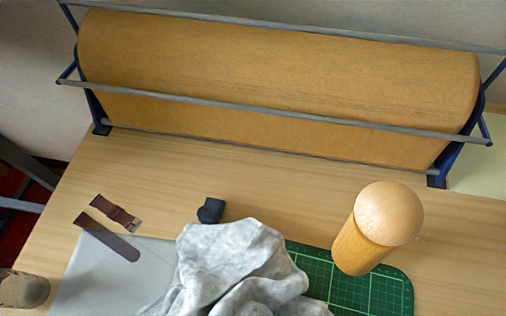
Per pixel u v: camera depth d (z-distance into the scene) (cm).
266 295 36.2
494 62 50.8
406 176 47.2
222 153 49.2
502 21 44.7
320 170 47.7
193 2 51.1
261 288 36.0
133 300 38.6
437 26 47.2
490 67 51.8
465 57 36.0
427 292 39.1
